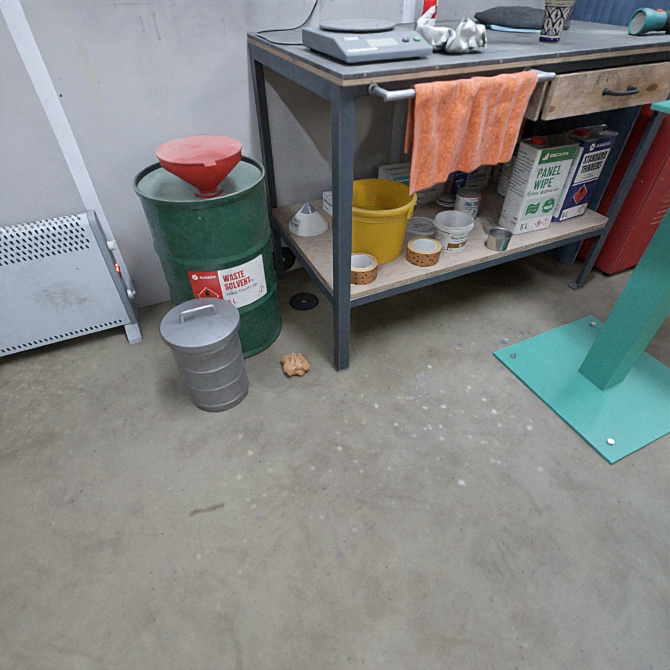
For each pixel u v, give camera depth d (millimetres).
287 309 1730
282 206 1734
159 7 1196
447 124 945
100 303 1481
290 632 902
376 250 1349
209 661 865
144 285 1690
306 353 1537
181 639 893
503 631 902
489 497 1125
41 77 1180
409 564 1002
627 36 1226
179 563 1006
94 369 1481
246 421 1313
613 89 1187
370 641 890
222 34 1296
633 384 1404
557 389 1389
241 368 1312
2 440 1264
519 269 1945
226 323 1187
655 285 1133
